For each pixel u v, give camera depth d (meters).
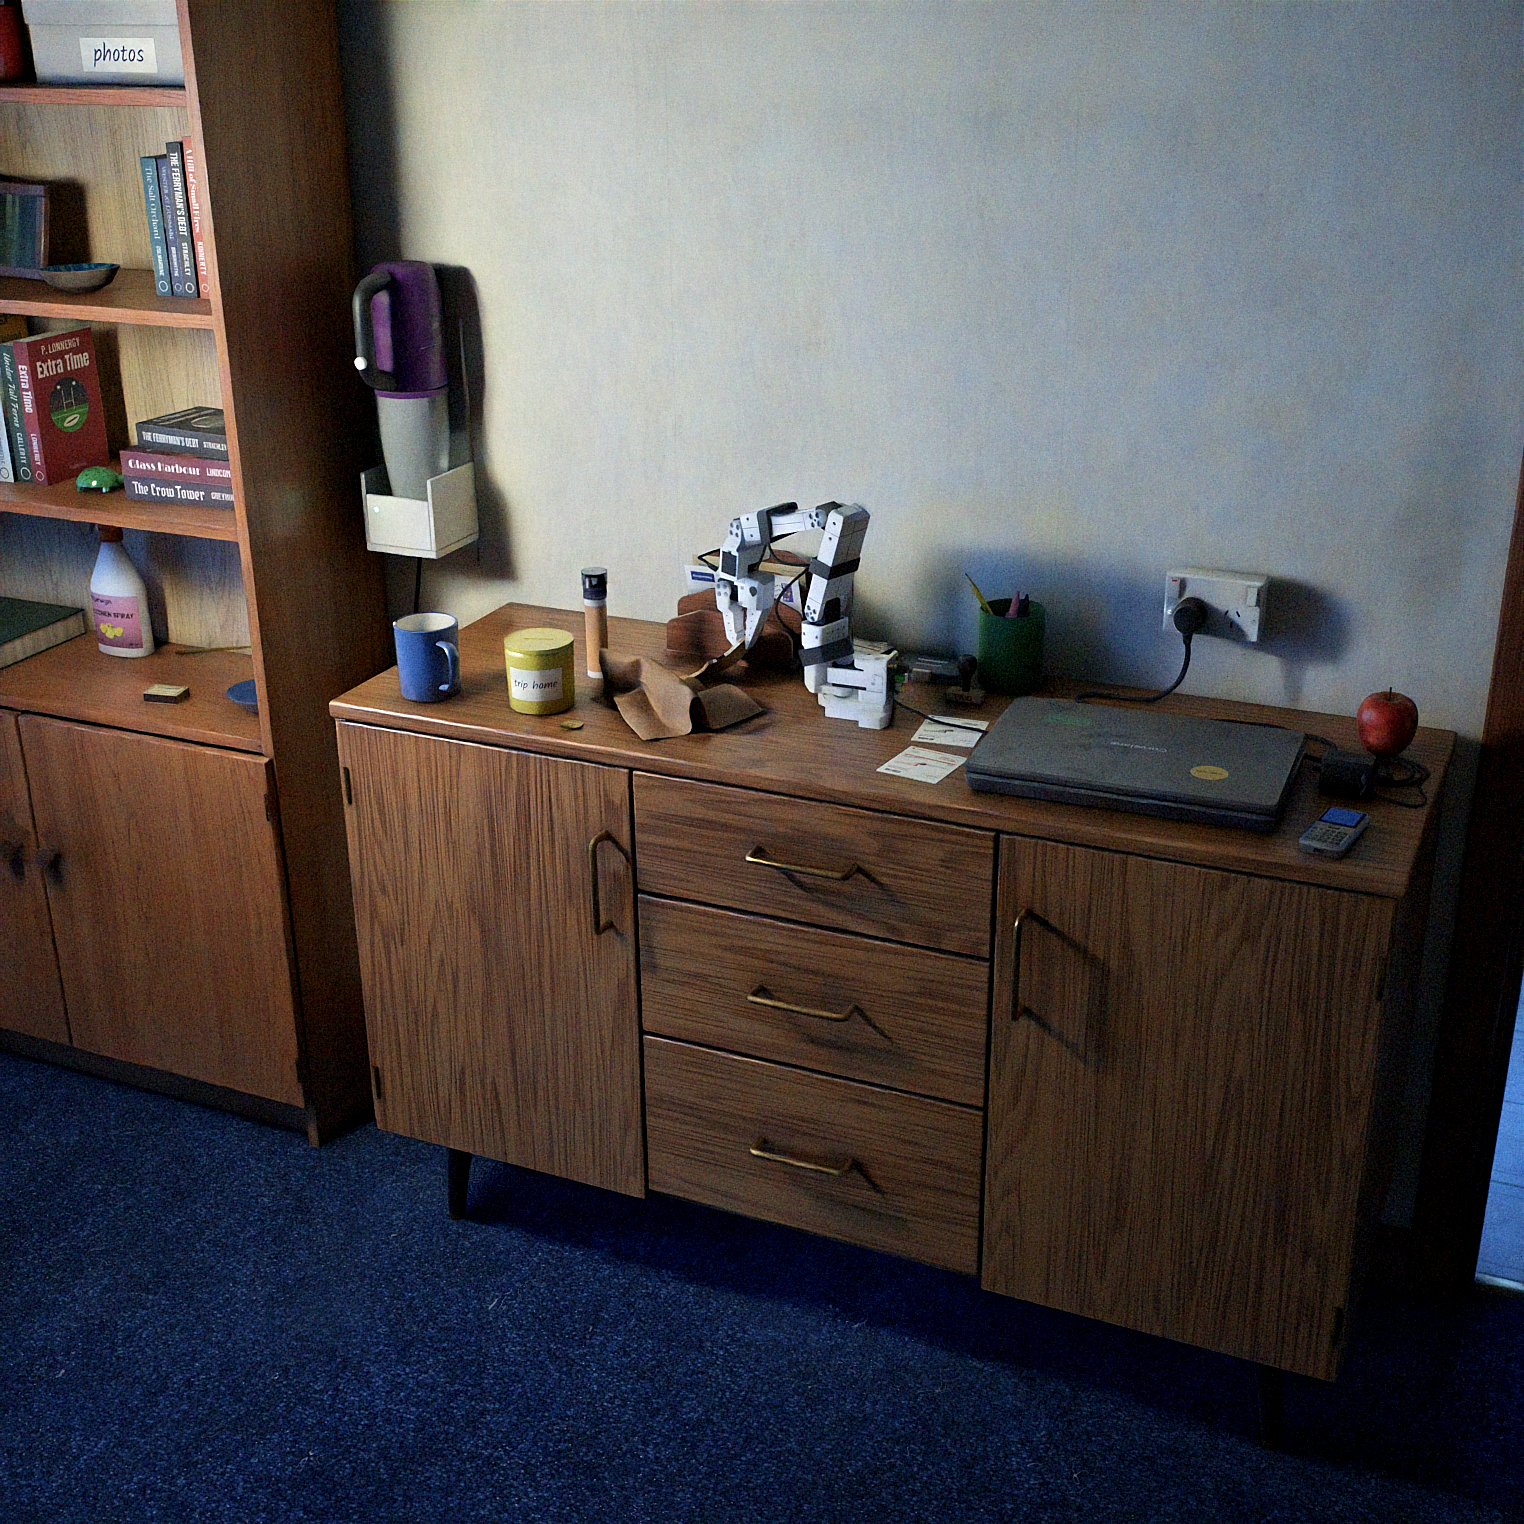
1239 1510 2.241
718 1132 2.428
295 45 2.510
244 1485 2.298
